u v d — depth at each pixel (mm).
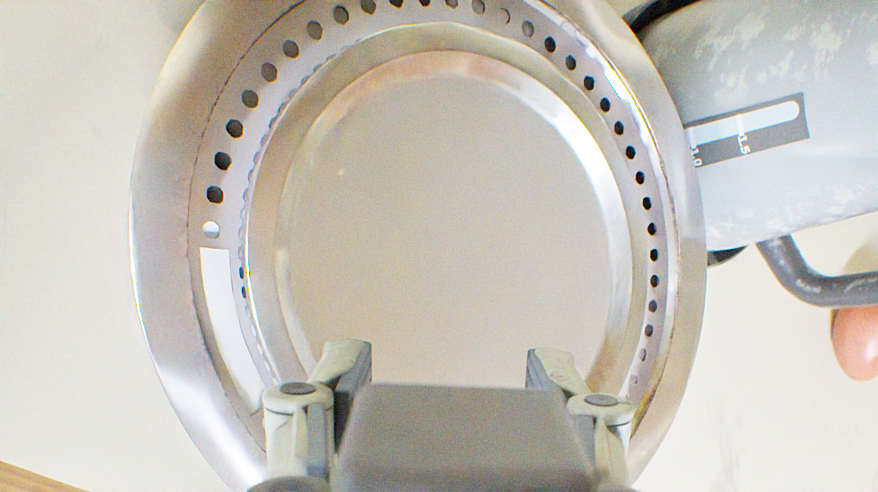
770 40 434
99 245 403
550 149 403
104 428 418
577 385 209
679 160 437
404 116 360
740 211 498
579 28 391
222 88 312
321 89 332
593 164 414
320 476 155
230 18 309
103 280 407
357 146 352
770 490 705
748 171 468
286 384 190
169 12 403
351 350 222
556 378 211
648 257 448
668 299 460
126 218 400
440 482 95
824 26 410
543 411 116
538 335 418
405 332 378
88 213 399
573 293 425
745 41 447
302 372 348
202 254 329
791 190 463
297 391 186
